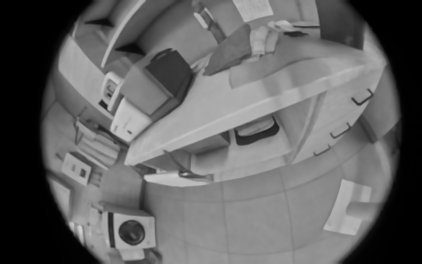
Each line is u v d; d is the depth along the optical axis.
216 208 0.817
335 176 0.423
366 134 0.297
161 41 0.399
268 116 0.508
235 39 0.179
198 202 0.936
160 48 0.434
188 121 0.175
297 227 0.388
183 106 0.224
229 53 0.193
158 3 0.154
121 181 1.168
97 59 0.204
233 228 0.627
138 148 0.268
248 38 0.165
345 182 0.325
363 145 0.303
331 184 0.416
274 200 0.632
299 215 0.445
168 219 0.935
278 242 0.378
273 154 0.478
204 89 0.216
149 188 1.475
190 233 0.723
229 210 0.754
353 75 0.057
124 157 1.436
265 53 0.173
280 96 0.109
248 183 0.831
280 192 0.645
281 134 0.509
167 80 0.197
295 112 0.282
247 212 0.675
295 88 0.100
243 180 0.870
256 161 0.506
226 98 0.155
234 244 0.513
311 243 0.215
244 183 0.849
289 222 0.453
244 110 0.126
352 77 0.061
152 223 0.911
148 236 0.694
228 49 0.192
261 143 0.546
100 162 0.691
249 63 0.188
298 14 0.236
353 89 0.096
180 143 0.179
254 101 0.122
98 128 0.579
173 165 0.574
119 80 0.214
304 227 0.354
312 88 0.096
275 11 0.269
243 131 0.560
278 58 0.150
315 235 0.247
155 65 0.168
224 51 0.201
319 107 0.162
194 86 0.265
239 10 0.296
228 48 0.191
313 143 0.334
